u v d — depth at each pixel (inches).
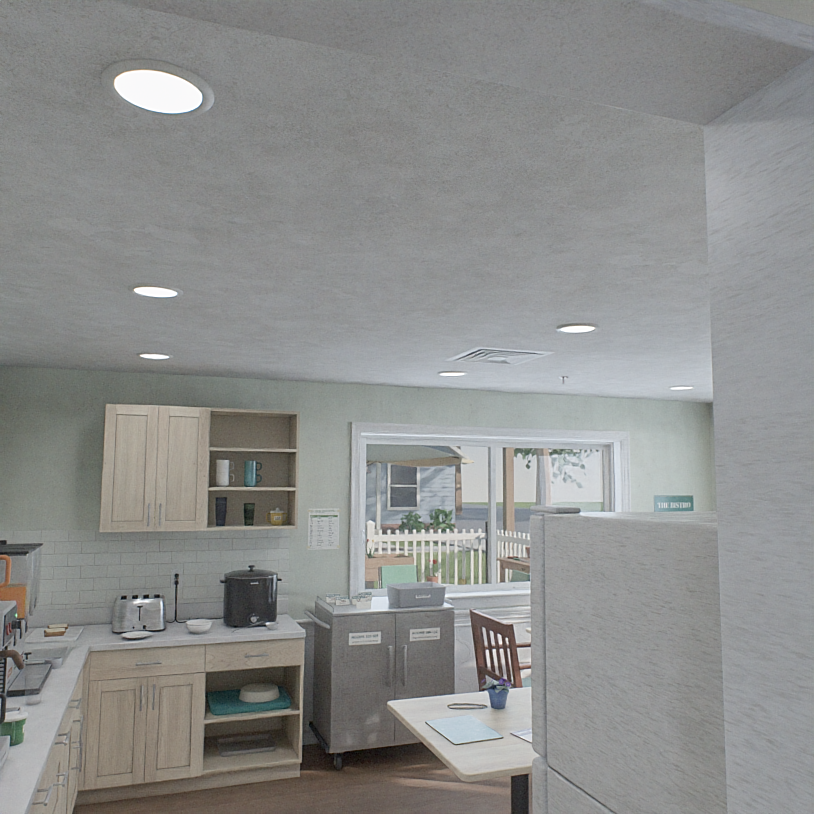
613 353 154.51
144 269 95.33
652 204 72.25
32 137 58.90
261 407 195.31
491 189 68.79
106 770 154.19
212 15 24.03
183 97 52.30
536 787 56.08
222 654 163.86
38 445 176.41
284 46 46.42
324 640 180.15
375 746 174.57
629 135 58.00
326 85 50.95
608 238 82.31
